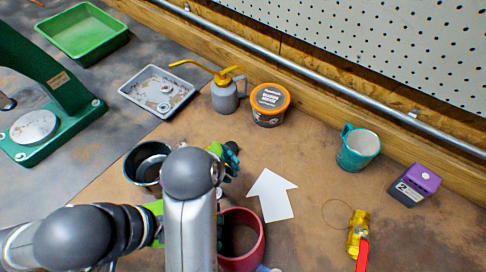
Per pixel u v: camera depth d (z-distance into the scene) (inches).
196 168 12.65
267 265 22.92
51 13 44.11
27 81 35.72
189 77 35.47
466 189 24.79
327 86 27.81
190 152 13.06
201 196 13.00
